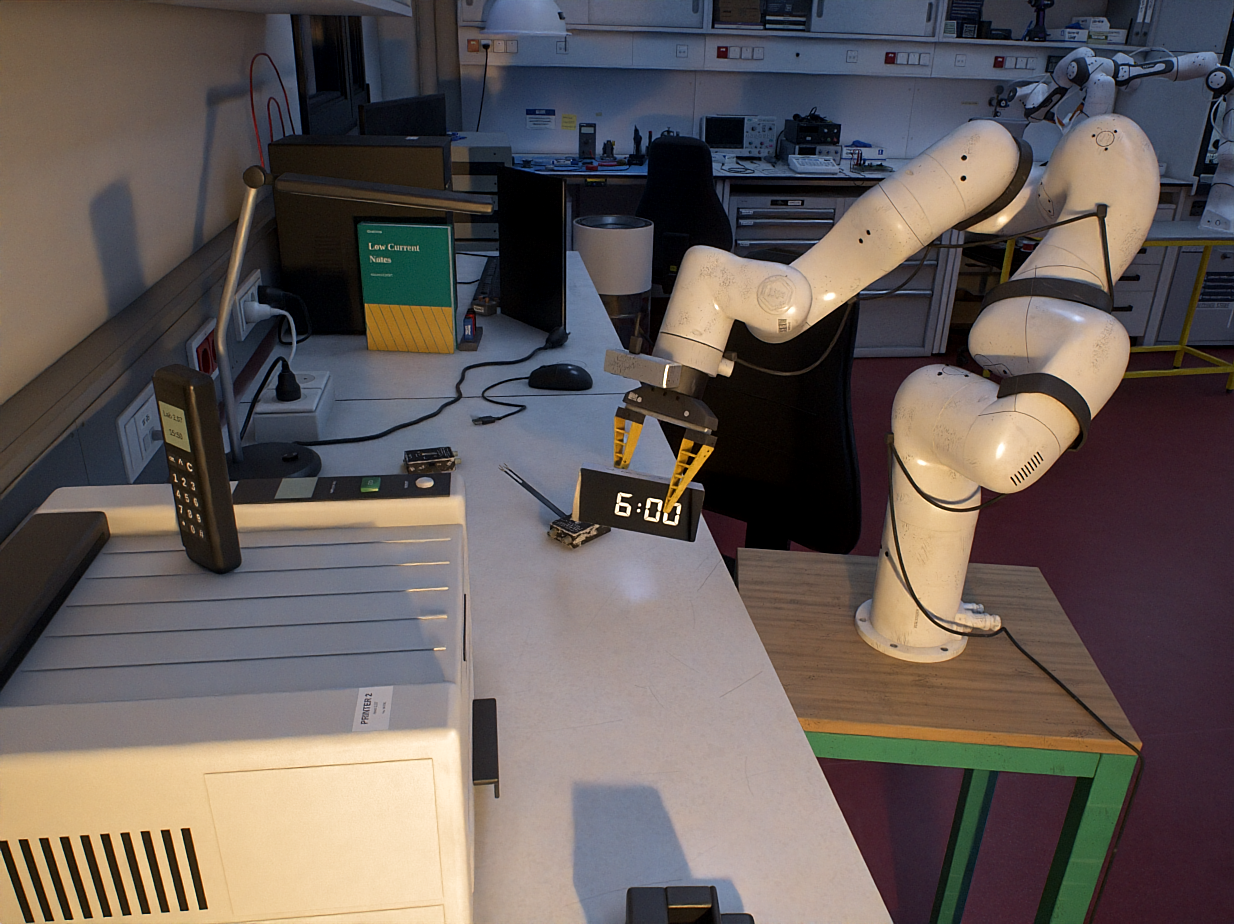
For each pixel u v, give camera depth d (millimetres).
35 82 1034
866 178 4473
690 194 3767
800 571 1218
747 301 1010
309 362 1772
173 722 540
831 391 1561
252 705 556
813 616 1123
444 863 578
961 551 1011
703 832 748
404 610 698
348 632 670
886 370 4718
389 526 815
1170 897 1809
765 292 999
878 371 4700
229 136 1850
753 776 807
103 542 765
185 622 675
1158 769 2137
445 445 1434
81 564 722
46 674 616
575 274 2478
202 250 1611
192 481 701
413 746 539
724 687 917
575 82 4847
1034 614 1139
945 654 1044
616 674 931
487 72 4769
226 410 1270
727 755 830
